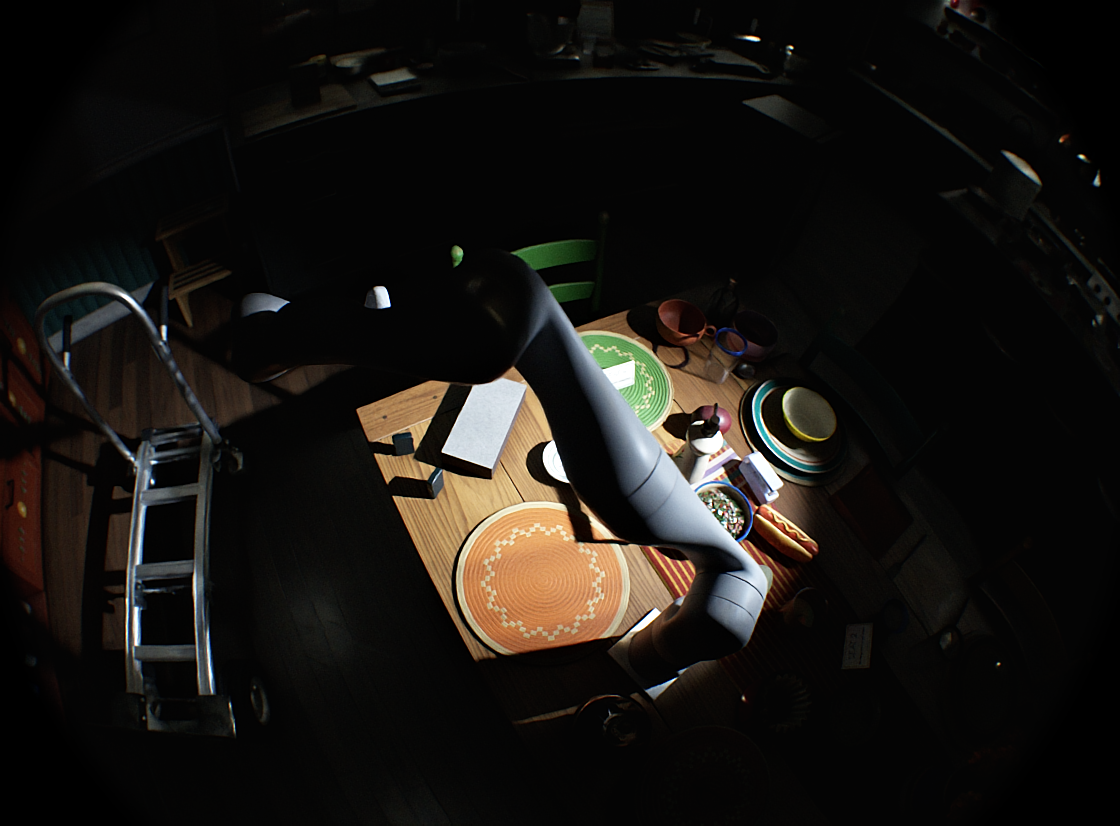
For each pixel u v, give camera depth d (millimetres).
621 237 2723
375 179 1836
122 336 1971
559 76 1886
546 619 825
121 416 1725
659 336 1239
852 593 901
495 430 987
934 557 960
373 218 1964
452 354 402
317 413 1877
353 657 1394
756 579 554
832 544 963
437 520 911
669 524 485
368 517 1670
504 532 907
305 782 1131
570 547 906
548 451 1001
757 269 2697
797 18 2801
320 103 1555
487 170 2090
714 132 2563
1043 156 2457
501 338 388
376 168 1794
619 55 2107
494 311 383
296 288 2002
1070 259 2365
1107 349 1434
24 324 1441
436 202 2083
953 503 1966
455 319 384
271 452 1754
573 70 1959
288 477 1708
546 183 2305
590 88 1985
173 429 1443
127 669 973
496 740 1310
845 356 1195
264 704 1195
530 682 765
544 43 1851
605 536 925
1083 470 1664
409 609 1512
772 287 2655
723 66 2366
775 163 2229
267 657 1337
